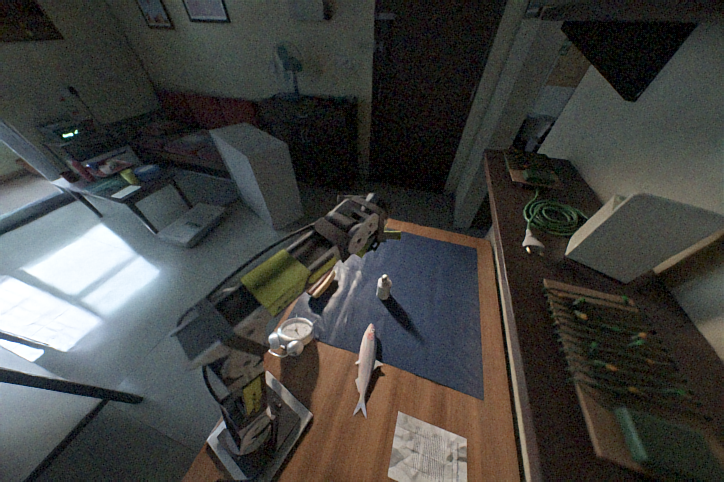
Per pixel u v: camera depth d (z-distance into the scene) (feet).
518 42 4.840
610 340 0.839
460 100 6.397
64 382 2.842
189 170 9.499
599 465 0.637
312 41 6.517
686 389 0.716
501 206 1.529
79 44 7.254
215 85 8.470
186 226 6.689
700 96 1.137
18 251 6.229
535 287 1.063
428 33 5.636
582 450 0.658
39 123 6.886
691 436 0.611
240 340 0.856
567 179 1.812
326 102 6.642
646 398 0.695
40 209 7.371
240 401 1.435
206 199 8.010
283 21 6.398
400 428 1.805
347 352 2.211
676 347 0.875
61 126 6.715
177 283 5.579
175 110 9.261
